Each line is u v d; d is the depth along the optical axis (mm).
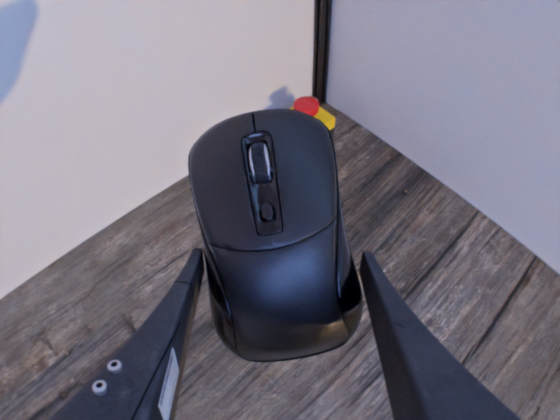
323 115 597
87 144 443
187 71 478
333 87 659
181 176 596
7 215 417
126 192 537
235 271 126
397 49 499
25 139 379
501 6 348
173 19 415
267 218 126
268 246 125
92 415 74
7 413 386
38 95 360
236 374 422
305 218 128
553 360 405
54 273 505
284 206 128
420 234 524
